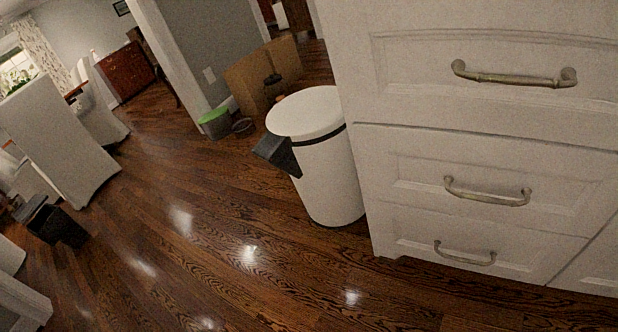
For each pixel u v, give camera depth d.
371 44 0.294
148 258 1.008
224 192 1.208
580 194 0.275
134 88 4.076
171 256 0.984
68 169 1.446
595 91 0.190
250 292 0.779
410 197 0.461
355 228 0.861
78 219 1.469
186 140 1.804
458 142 0.329
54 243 1.035
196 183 1.337
